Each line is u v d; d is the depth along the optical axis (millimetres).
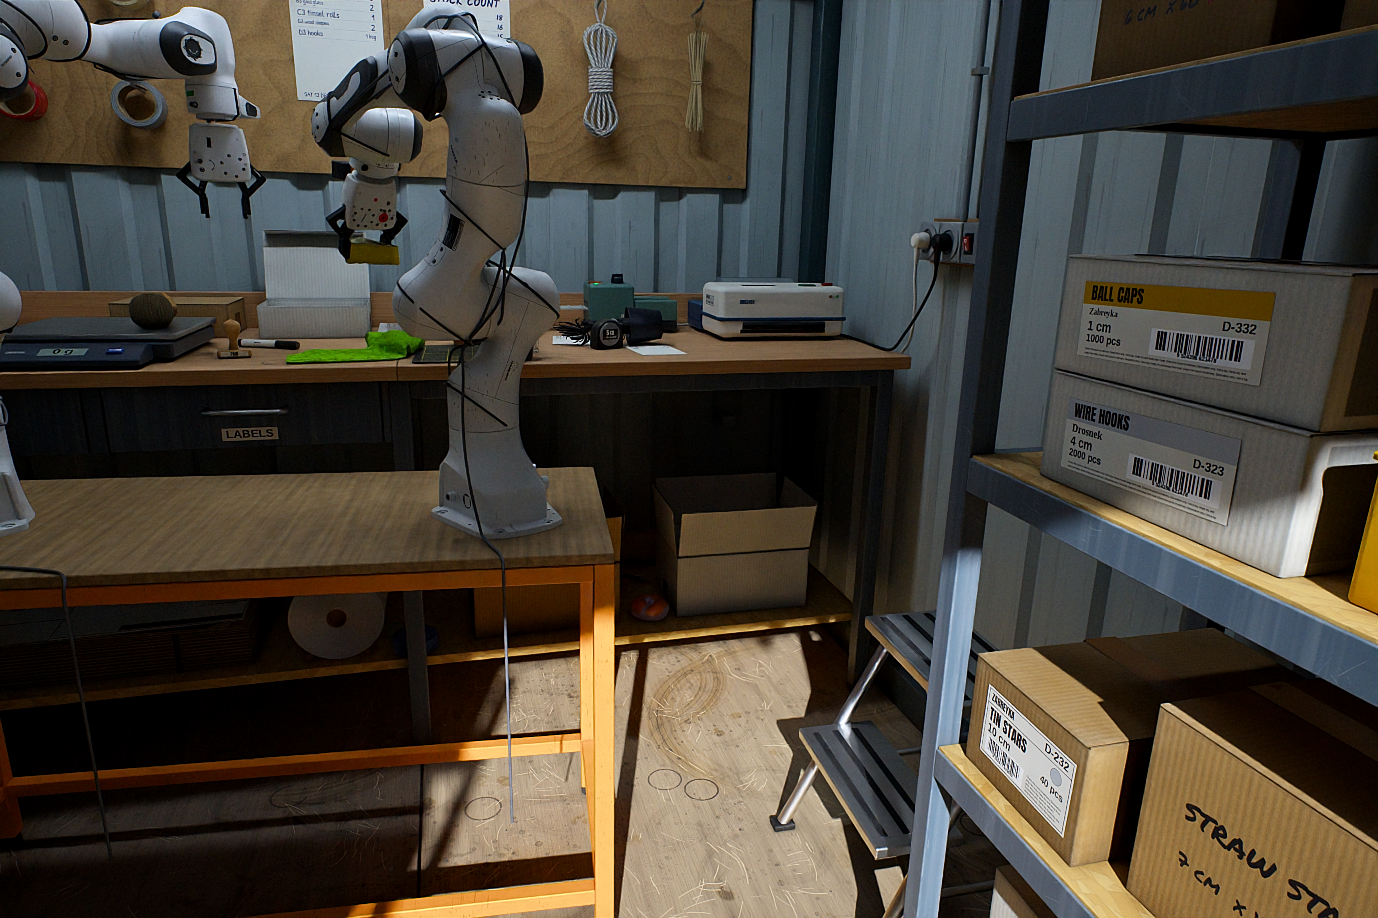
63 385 1578
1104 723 948
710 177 2484
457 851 1685
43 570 1143
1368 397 670
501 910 1394
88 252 2138
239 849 1676
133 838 1698
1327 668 631
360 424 1772
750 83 2465
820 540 2723
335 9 2130
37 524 1315
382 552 1242
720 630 2175
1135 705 985
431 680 2296
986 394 1036
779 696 2263
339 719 2110
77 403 1625
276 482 1546
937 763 1159
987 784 1083
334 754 1751
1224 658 1102
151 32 1501
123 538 1269
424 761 1771
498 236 1259
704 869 1655
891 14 2153
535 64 1262
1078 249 1578
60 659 1815
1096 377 880
